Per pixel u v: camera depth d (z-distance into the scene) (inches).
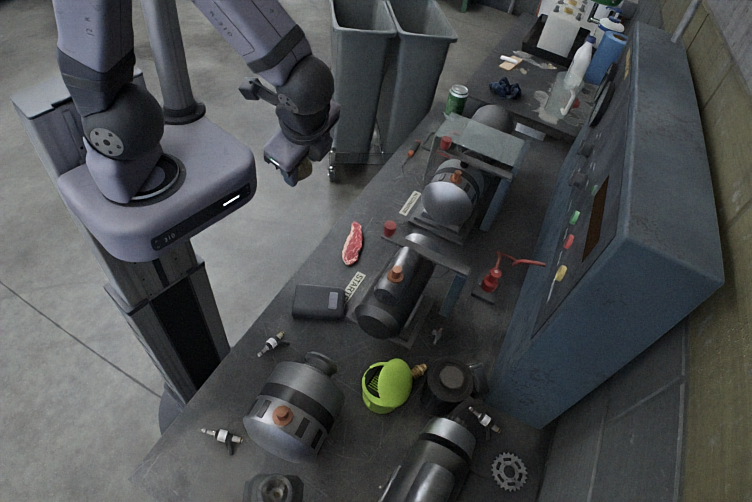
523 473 30.40
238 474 28.28
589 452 25.46
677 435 17.72
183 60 26.97
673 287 18.68
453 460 26.09
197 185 25.53
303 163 29.91
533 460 31.27
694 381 18.42
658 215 19.48
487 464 30.75
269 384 27.34
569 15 74.47
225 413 30.84
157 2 23.31
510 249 45.19
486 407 33.64
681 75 32.11
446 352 36.42
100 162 22.08
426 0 83.88
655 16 65.61
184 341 46.14
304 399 26.21
